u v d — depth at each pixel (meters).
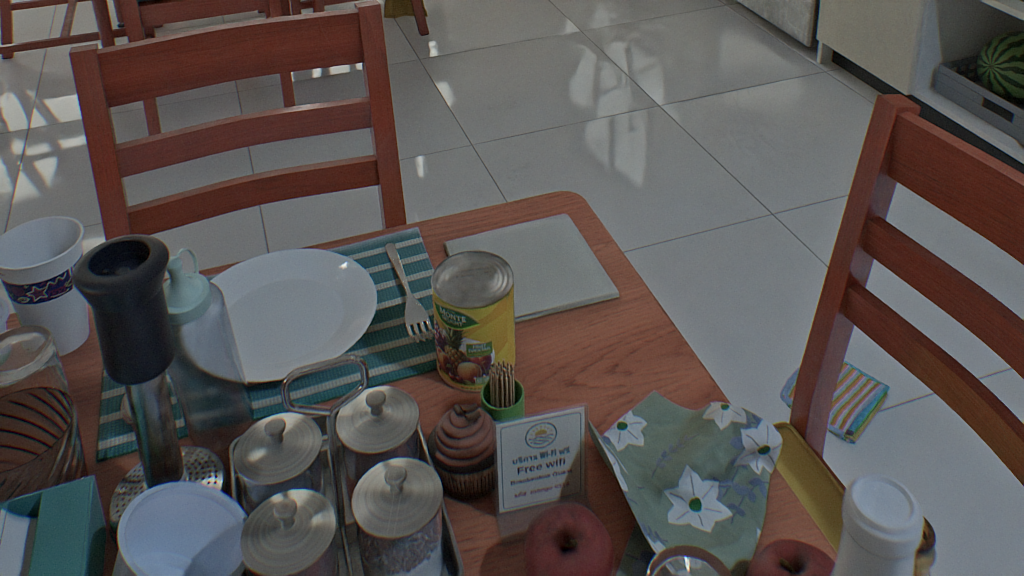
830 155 2.629
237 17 3.633
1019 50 2.548
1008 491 1.652
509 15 3.581
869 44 2.860
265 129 1.367
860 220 1.102
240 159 2.694
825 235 2.303
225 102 3.008
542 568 0.673
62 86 3.143
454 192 2.511
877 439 1.752
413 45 3.359
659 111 2.879
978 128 2.534
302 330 0.955
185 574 0.728
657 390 0.885
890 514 0.446
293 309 0.983
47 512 0.720
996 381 1.874
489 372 0.824
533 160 2.644
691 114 2.857
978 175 0.969
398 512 0.681
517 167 2.614
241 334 0.952
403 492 0.693
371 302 0.972
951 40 2.711
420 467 0.718
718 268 2.200
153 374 0.716
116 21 3.628
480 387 0.886
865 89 2.973
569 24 3.490
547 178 2.560
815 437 1.208
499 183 2.544
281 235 2.362
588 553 0.674
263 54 1.346
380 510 0.683
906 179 1.059
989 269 2.178
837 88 2.984
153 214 1.324
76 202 2.524
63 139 2.827
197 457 0.808
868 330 1.110
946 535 1.579
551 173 2.582
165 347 0.721
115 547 0.759
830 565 0.661
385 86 1.389
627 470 0.804
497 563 0.733
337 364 0.682
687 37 3.359
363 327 0.938
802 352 1.952
